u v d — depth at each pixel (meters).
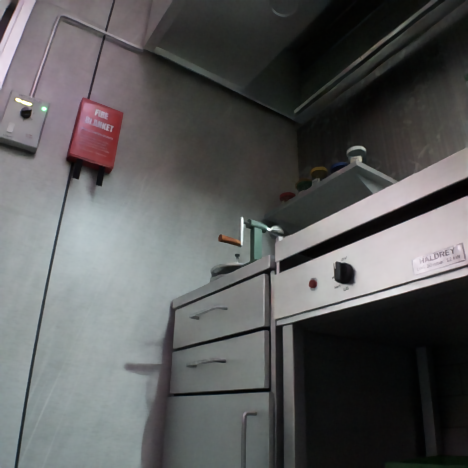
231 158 2.108
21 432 1.229
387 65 1.942
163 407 1.507
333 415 1.129
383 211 0.878
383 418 1.233
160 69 2.038
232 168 2.089
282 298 1.105
